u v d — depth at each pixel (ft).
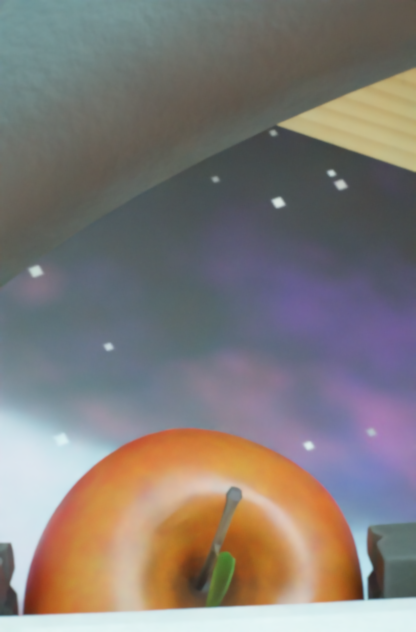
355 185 0.921
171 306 0.851
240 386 0.831
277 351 0.847
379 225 0.908
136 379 0.822
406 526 0.615
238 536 0.603
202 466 0.608
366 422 0.832
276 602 0.589
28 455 0.786
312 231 0.897
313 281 0.877
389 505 0.807
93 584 0.579
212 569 0.613
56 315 0.835
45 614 0.592
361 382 0.845
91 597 0.576
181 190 0.896
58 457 0.788
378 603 0.462
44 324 0.830
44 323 0.831
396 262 0.895
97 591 0.576
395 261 0.895
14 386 0.806
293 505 0.608
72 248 0.861
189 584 0.609
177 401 0.819
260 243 0.885
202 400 0.822
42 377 0.812
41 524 0.766
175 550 0.598
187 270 0.866
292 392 0.834
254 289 0.867
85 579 0.582
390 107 0.968
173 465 0.608
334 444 0.821
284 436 0.818
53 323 0.832
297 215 0.901
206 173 0.906
